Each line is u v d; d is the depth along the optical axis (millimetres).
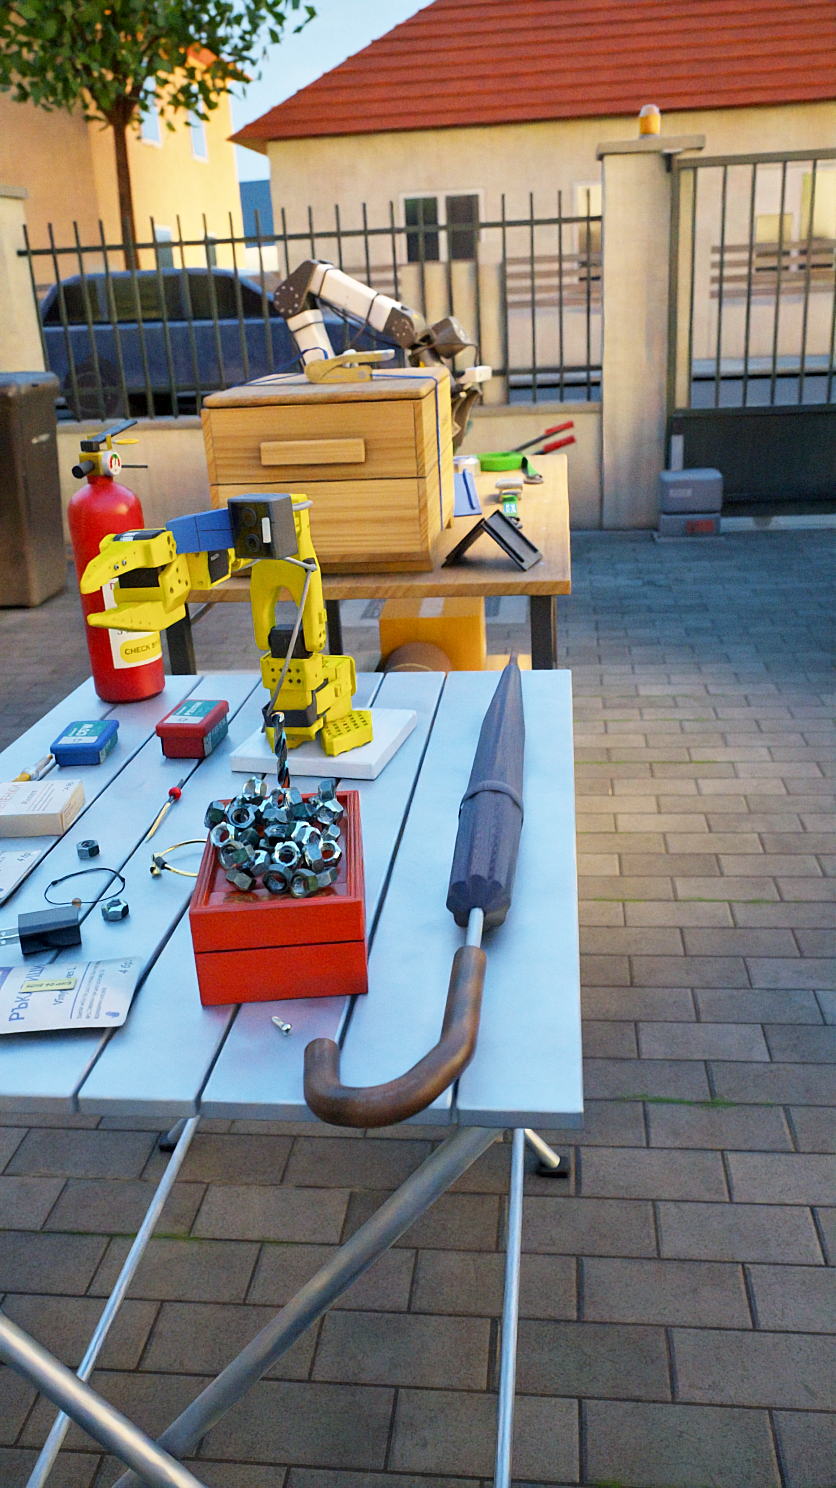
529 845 969
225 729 1242
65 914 856
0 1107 703
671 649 3789
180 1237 1523
